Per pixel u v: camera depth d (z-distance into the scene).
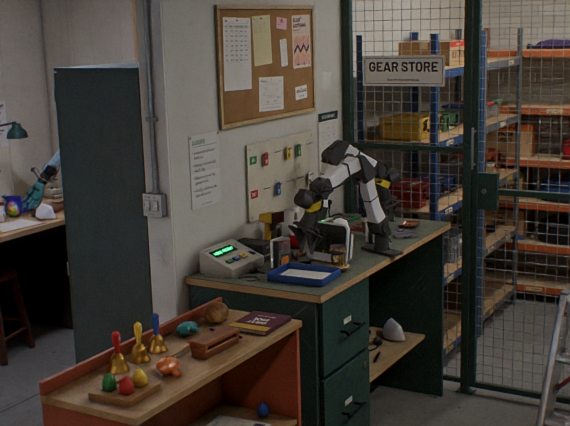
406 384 4.742
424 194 4.821
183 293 3.652
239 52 3.846
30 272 5.963
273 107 4.119
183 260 3.634
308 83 4.385
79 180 3.750
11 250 6.015
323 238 3.801
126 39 5.891
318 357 3.424
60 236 5.765
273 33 4.072
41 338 5.709
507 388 4.567
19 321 6.055
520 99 5.873
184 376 2.710
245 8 3.852
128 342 2.902
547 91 6.284
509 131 6.100
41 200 5.696
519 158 5.958
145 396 2.557
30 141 6.235
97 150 3.670
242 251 3.770
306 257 3.886
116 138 3.609
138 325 2.821
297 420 3.253
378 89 5.110
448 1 5.945
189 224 3.651
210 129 3.726
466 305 4.590
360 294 3.663
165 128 3.477
